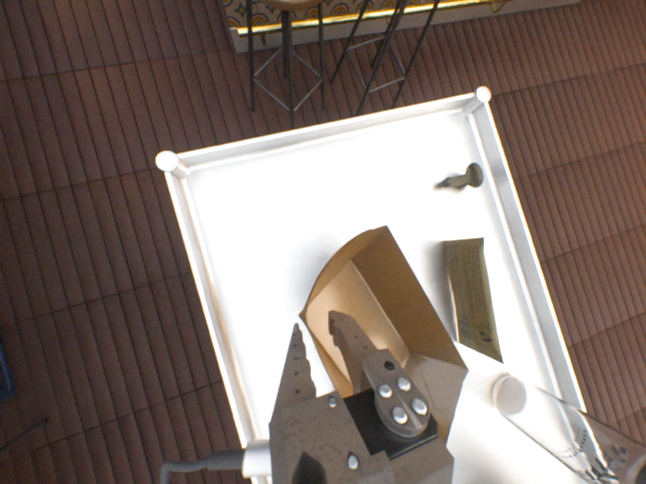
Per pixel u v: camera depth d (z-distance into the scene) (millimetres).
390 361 105
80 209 1047
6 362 963
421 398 88
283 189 289
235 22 1057
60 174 1045
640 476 182
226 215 277
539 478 315
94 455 993
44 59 1065
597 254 1461
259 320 275
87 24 1103
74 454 983
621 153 1545
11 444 851
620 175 1531
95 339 1024
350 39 997
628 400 1422
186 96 1149
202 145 1145
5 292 984
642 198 1546
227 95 1179
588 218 1470
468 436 304
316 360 282
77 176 1054
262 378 271
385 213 308
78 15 1100
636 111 1590
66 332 1007
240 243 277
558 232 1427
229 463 83
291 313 281
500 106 1425
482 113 321
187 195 271
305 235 290
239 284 274
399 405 86
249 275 276
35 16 1072
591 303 1429
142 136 1106
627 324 1459
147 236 1080
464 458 301
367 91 1047
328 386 282
